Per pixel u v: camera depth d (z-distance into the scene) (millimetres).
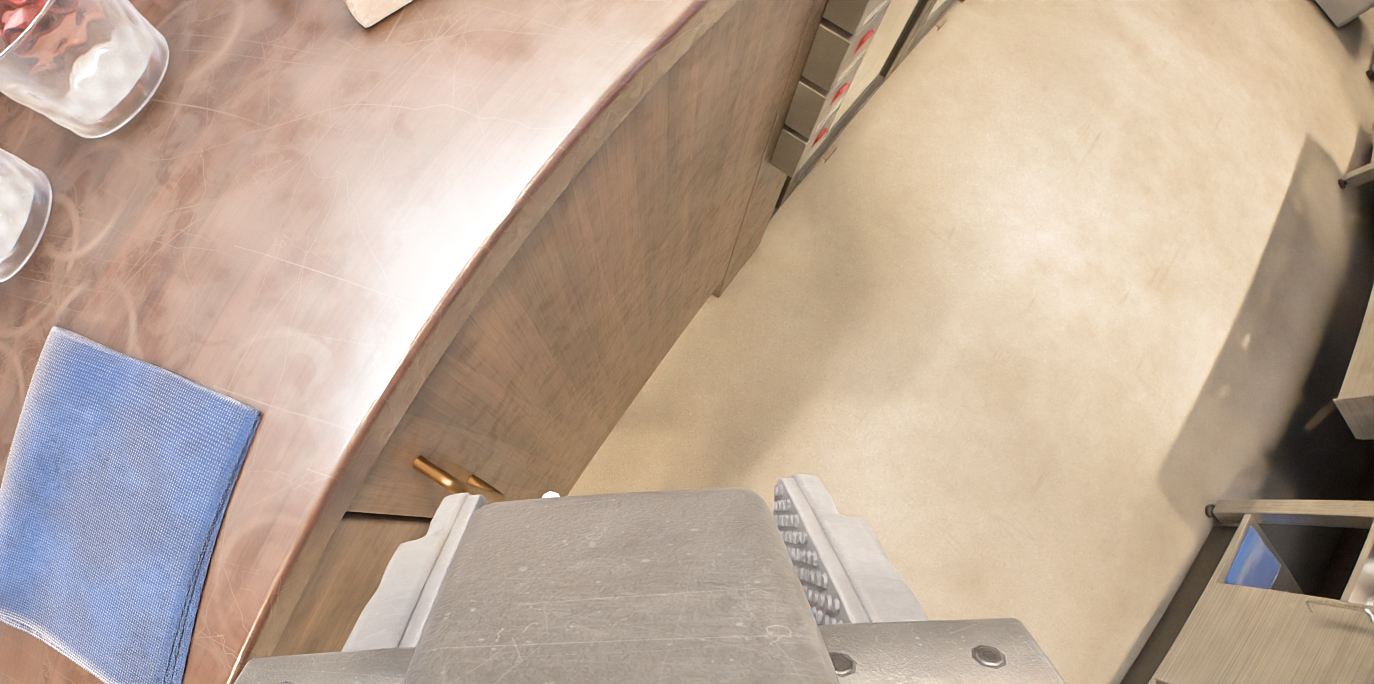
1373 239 1013
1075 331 1152
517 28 210
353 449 255
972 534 1253
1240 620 983
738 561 54
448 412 400
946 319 1157
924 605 1285
